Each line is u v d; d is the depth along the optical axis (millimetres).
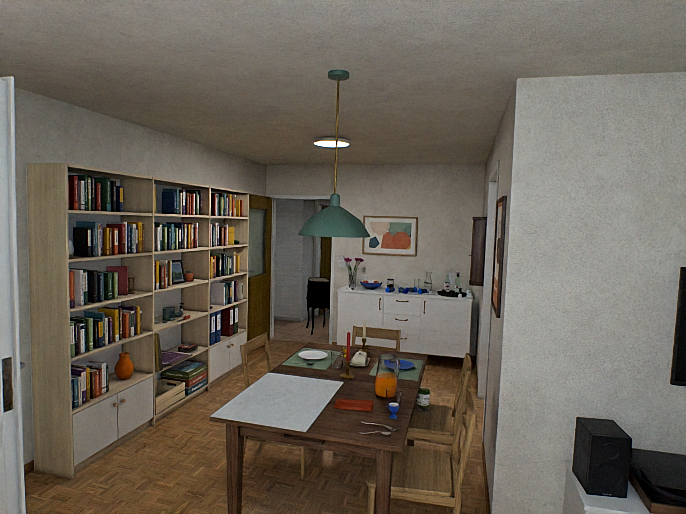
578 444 2115
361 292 5380
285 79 2393
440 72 2209
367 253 5789
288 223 7315
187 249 3883
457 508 2007
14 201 1694
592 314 2234
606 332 2222
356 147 4500
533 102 2245
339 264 5910
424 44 1870
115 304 3495
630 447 1943
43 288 2743
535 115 2247
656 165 2118
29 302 2781
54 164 2660
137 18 1692
